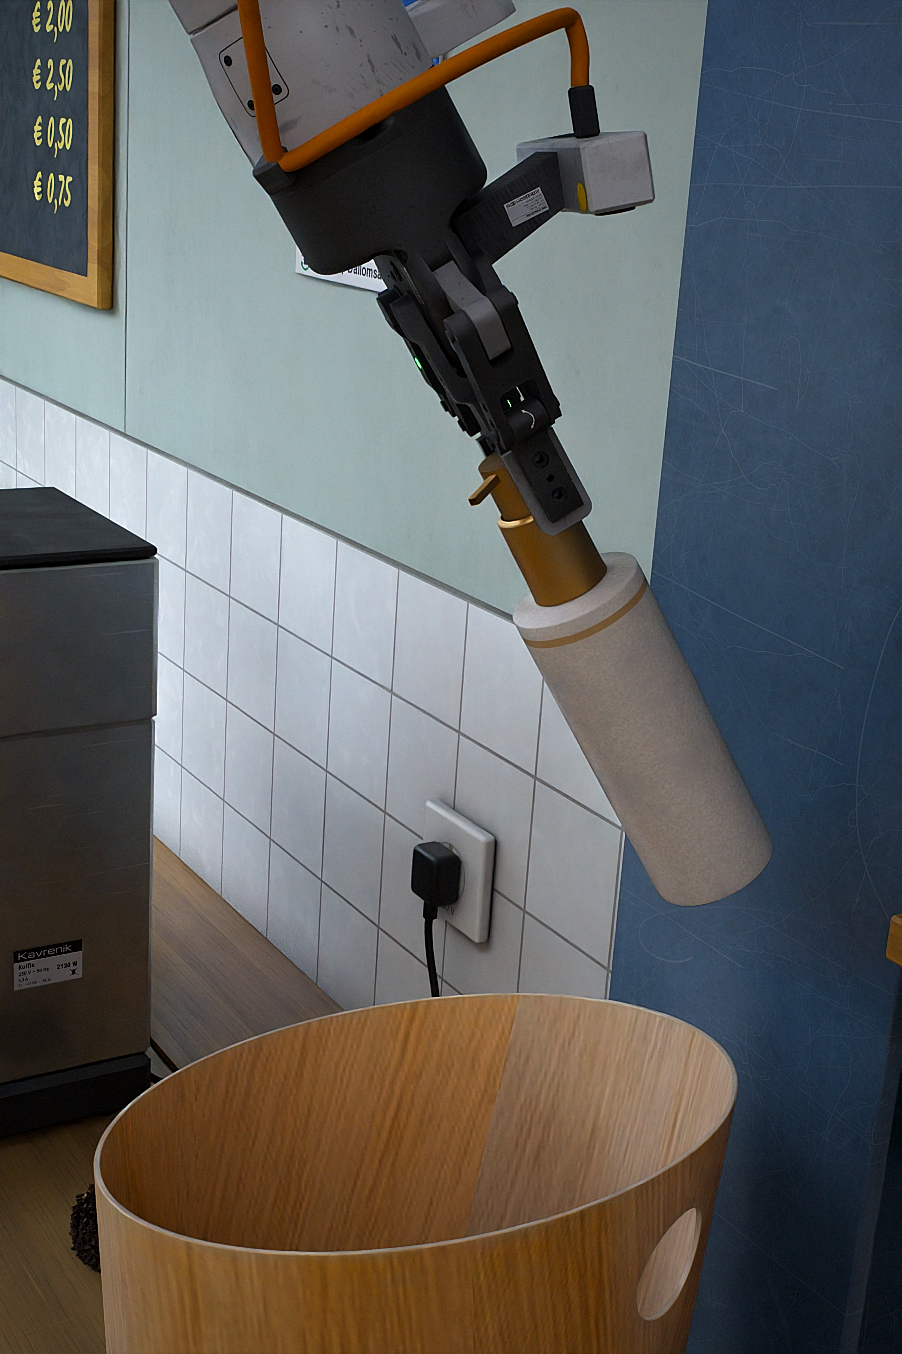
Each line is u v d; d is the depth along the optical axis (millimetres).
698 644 831
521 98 1183
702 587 825
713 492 811
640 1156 817
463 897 1305
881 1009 753
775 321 765
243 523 1592
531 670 1221
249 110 621
